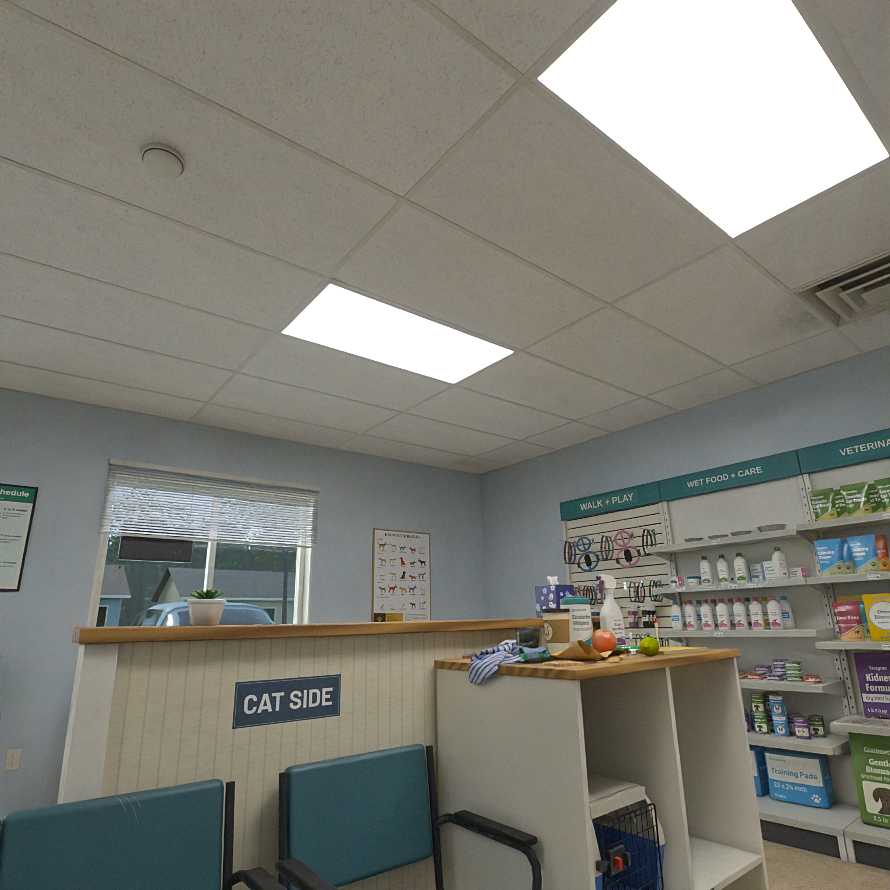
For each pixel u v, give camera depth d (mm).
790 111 1678
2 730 3119
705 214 2125
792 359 3384
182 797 1215
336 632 1560
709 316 2874
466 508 5736
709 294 2674
